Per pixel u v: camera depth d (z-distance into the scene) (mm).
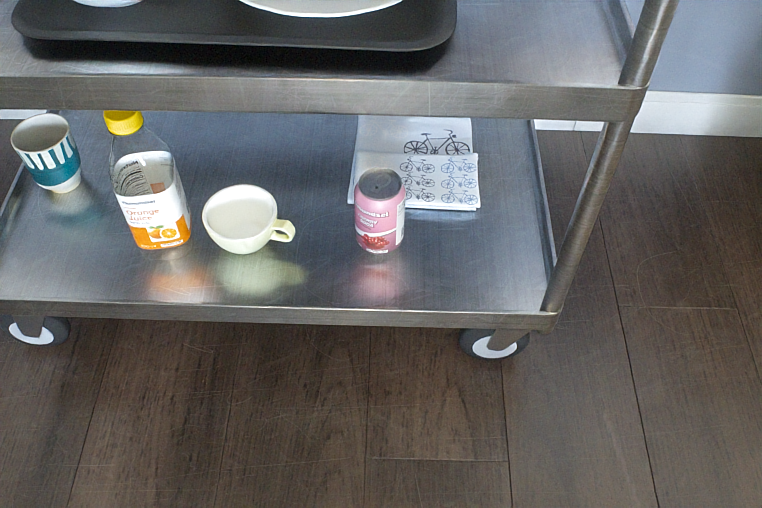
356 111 607
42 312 887
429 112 606
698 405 974
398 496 894
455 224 976
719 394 985
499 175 1034
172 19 661
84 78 583
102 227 965
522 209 994
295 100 599
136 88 591
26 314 892
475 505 888
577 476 911
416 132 1074
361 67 625
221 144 1068
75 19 661
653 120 1289
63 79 584
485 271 927
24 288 901
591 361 1016
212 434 942
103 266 924
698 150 1290
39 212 981
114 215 979
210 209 921
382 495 895
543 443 939
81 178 1022
